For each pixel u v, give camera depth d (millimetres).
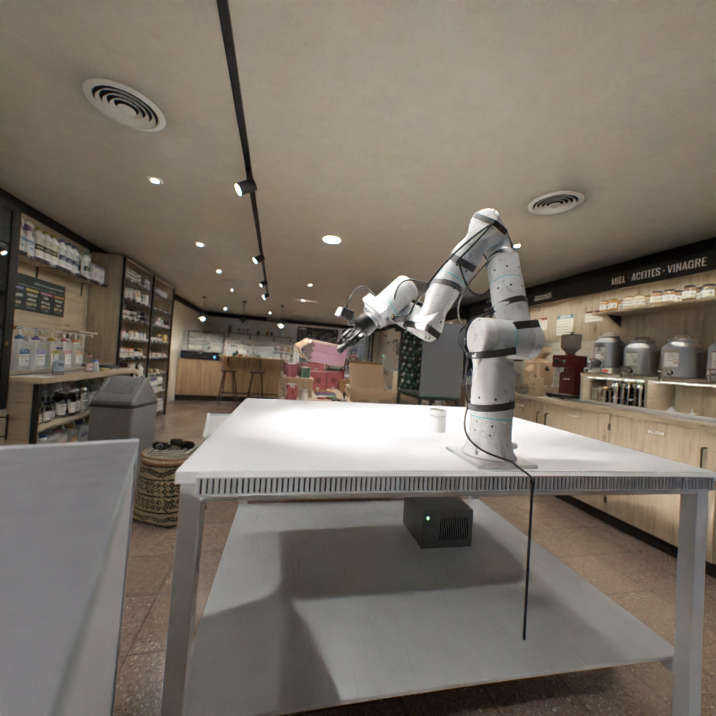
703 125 1446
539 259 3223
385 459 935
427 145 1673
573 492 974
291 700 871
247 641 1035
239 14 1104
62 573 255
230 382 7463
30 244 2591
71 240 3359
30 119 1718
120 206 2690
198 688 886
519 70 1233
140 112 1573
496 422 964
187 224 2961
